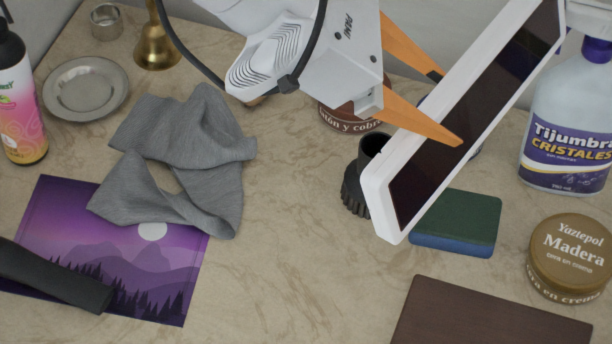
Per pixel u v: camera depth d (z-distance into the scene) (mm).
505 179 1267
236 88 788
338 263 1192
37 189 1244
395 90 1351
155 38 1341
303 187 1255
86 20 1422
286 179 1262
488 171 1274
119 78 1341
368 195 905
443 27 1303
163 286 1167
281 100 1337
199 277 1177
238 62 796
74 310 1148
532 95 1334
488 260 1196
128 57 1380
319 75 818
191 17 1442
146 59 1360
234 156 1249
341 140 1299
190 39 1401
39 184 1249
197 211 1201
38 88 1346
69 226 1213
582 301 1152
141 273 1176
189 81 1355
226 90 798
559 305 1160
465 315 1131
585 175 1215
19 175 1260
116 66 1353
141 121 1310
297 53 753
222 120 1304
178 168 1252
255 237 1211
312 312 1153
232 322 1143
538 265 1145
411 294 1147
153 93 1342
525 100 1345
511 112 1332
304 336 1134
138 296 1158
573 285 1129
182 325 1137
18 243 1197
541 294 1166
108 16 1415
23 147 1237
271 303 1159
